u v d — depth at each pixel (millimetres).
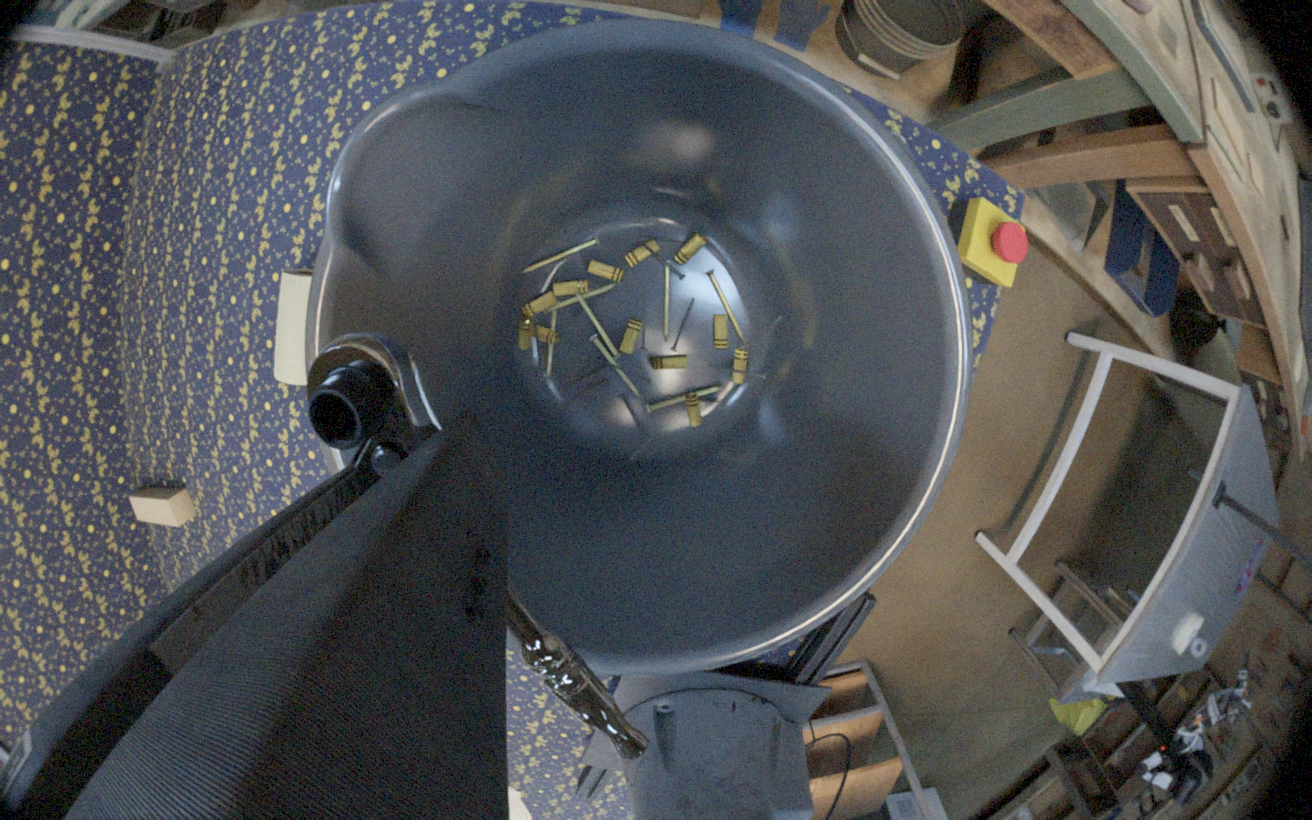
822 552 253
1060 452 1154
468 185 230
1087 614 1251
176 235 396
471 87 156
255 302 428
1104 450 1139
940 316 183
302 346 388
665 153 265
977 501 1224
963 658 1460
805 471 307
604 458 438
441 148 196
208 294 425
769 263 354
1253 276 191
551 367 436
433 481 57
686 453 439
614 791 690
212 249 405
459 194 232
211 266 413
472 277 314
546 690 590
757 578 275
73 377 349
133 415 496
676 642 255
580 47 150
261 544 61
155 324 440
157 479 534
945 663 1467
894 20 678
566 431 442
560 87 178
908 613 1373
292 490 508
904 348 220
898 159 155
